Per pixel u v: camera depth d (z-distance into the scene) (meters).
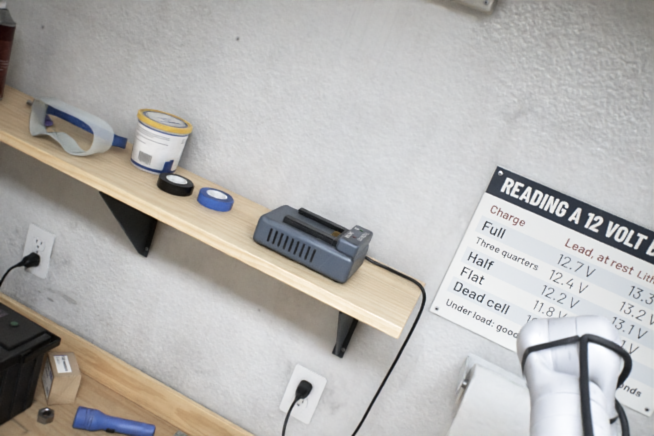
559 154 1.020
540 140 1.025
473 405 1.021
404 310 0.978
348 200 1.152
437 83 1.058
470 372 1.091
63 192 1.355
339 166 1.144
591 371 0.614
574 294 1.055
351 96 1.109
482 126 1.049
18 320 1.206
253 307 1.264
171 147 1.129
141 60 1.228
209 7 1.159
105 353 1.393
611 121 0.986
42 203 1.380
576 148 1.010
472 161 1.066
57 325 1.424
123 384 1.388
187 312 1.318
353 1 1.074
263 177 1.197
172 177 1.116
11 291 1.464
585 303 1.052
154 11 1.197
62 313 1.428
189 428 1.355
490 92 1.034
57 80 1.300
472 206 1.082
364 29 1.078
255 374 1.297
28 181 1.380
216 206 1.082
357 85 1.102
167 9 1.187
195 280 1.295
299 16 1.109
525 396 1.026
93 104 1.284
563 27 0.979
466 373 1.146
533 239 1.057
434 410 1.185
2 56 1.172
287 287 1.230
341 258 0.963
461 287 1.114
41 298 1.439
